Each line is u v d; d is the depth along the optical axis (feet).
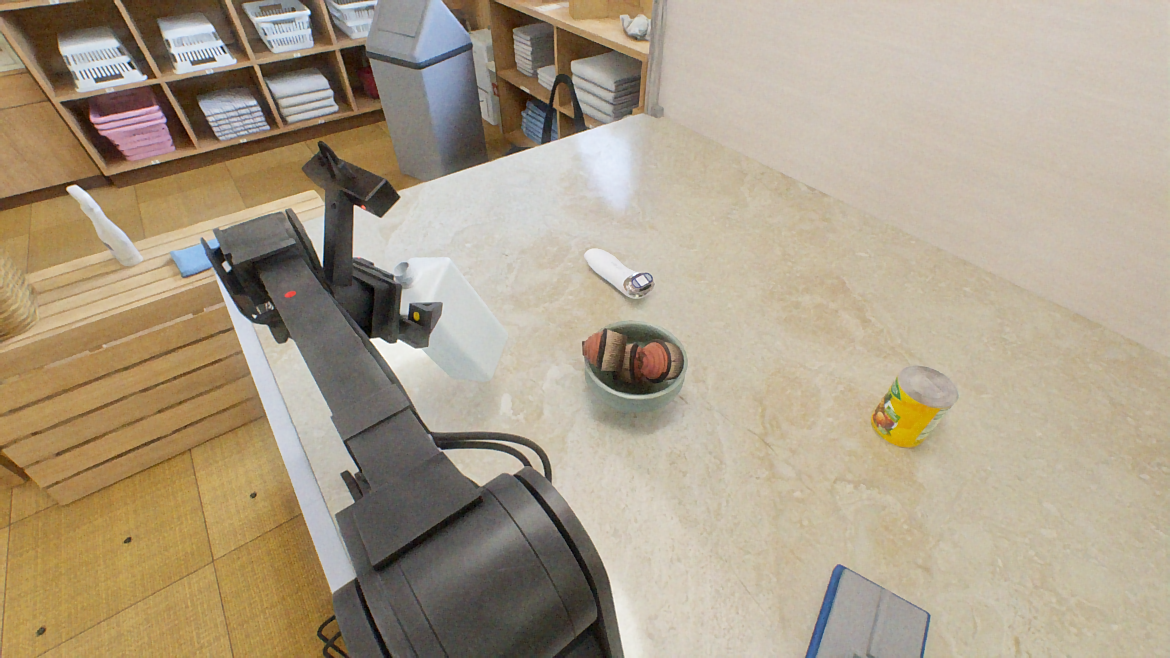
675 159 4.647
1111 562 2.122
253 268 1.357
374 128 10.788
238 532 4.678
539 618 0.567
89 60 8.826
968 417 2.637
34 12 8.167
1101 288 3.032
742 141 4.654
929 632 1.945
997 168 3.193
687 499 2.330
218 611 4.211
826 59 3.748
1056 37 2.736
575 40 7.494
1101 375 2.829
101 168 8.710
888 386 2.784
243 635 4.085
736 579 2.084
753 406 2.695
